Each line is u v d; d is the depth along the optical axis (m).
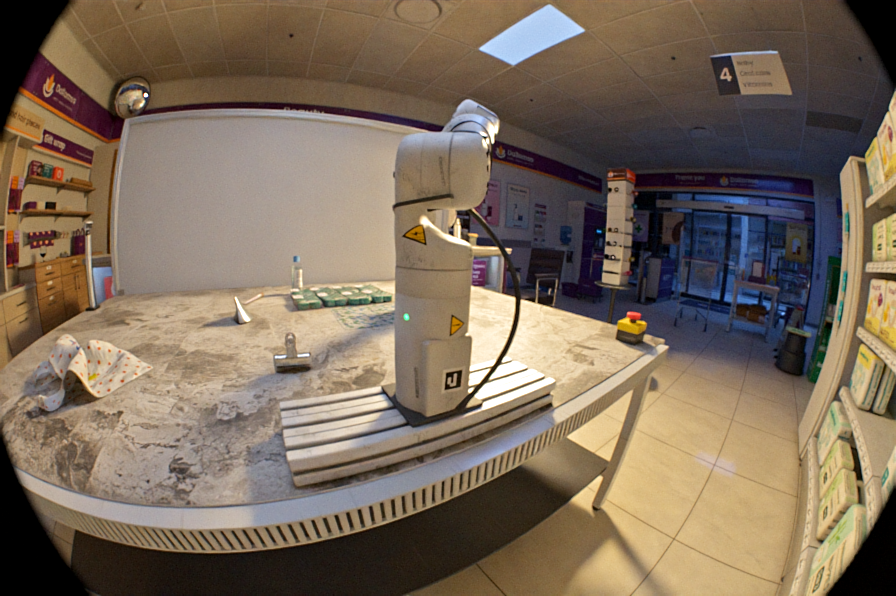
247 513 0.178
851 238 0.497
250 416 0.329
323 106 3.472
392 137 1.481
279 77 3.024
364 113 3.813
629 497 0.894
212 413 0.307
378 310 0.972
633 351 0.671
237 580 0.300
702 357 2.334
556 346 0.713
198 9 1.133
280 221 1.242
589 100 3.723
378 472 0.279
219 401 0.341
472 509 0.705
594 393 0.478
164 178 0.850
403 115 4.151
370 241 1.524
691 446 1.122
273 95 3.058
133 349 0.394
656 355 0.644
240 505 0.184
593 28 2.039
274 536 0.179
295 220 1.284
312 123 1.228
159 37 1.159
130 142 0.673
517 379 0.449
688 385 1.810
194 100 2.410
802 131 1.820
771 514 0.454
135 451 0.168
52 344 0.209
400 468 0.290
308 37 2.289
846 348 0.491
